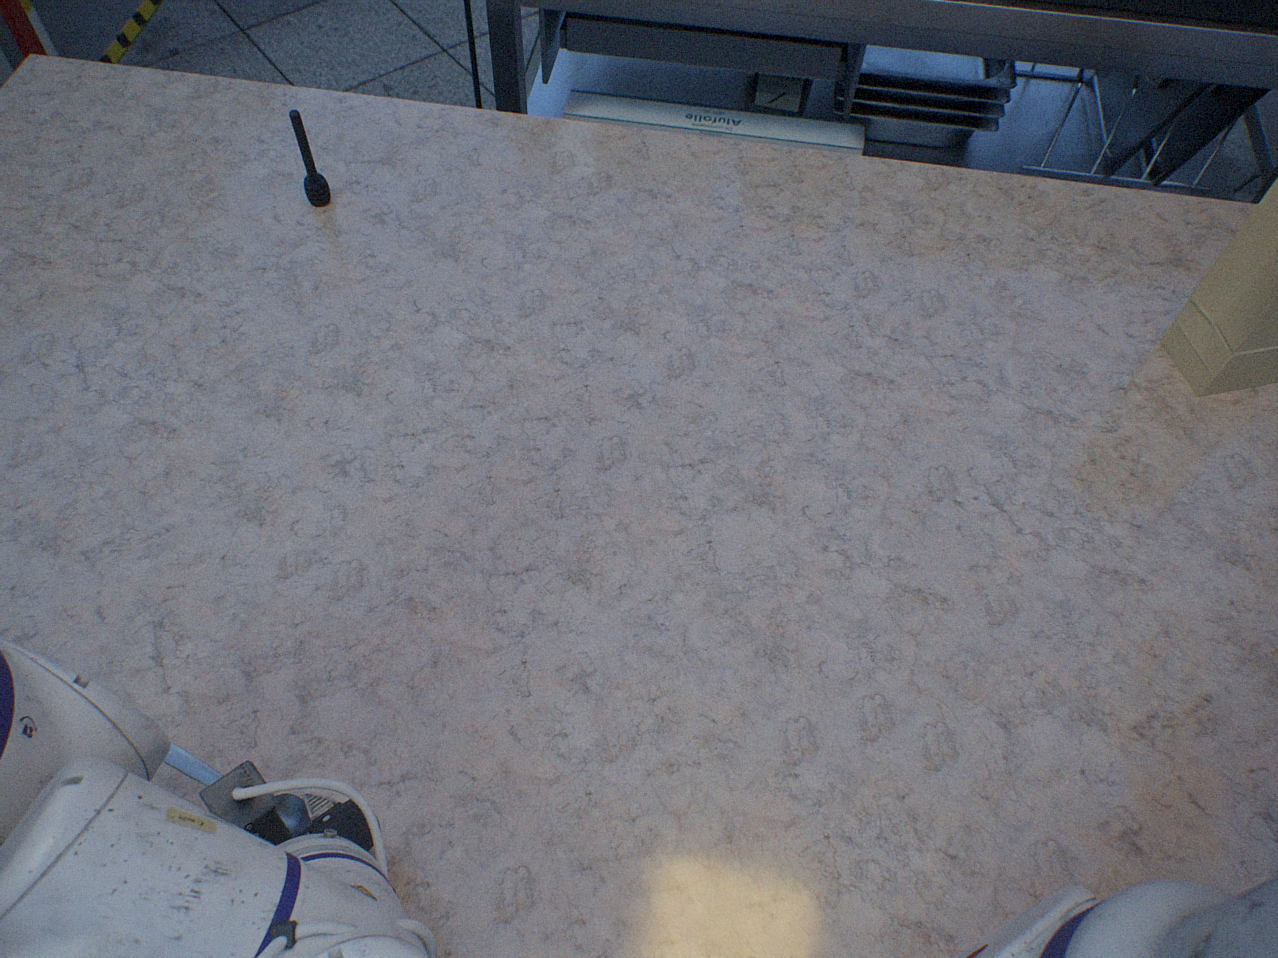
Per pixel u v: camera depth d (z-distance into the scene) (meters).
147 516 0.952
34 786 0.535
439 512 0.959
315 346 1.072
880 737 0.842
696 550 0.939
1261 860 0.790
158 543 0.936
